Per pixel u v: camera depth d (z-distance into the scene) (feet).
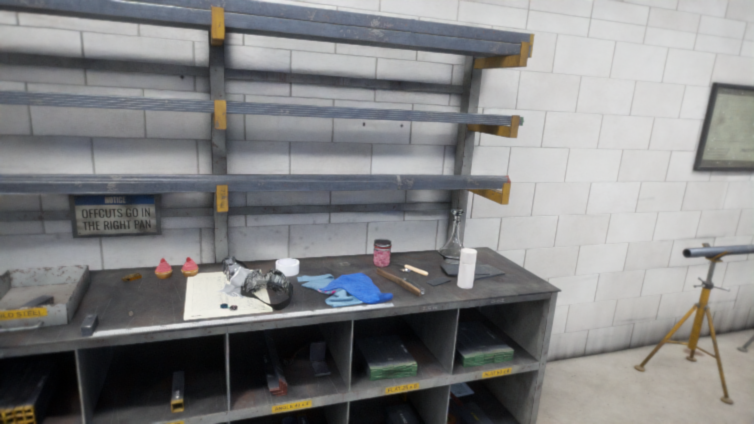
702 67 9.595
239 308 5.610
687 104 9.723
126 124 6.435
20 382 5.367
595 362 10.414
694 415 8.800
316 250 7.831
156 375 6.190
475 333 7.476
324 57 7.075
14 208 6.255
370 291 6.050
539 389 7.234
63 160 6.297
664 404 9.075
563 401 8.975
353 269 7.068
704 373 10.243
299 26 5.729
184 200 6.939
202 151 6.848
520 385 7.649
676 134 9.832
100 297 5.674
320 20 5.790
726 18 9.479
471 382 8.607
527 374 7.469
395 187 6.744
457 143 8.114
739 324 12.291
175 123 6.633
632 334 10.996
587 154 9.196
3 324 4.791
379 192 7.938
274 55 6.834
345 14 5.868
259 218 7.378
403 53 7.462
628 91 9.129
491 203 8.745
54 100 5.028
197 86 6.608
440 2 7.446
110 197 6.504
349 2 6.989
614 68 8.884
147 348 6.798
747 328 12.452
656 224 10.326
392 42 6.150
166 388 5.941
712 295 11.605
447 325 6.647
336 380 6.321
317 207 7.553
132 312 5.282
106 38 6.106
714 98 9.799
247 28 5.549
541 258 9.486
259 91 6.894
